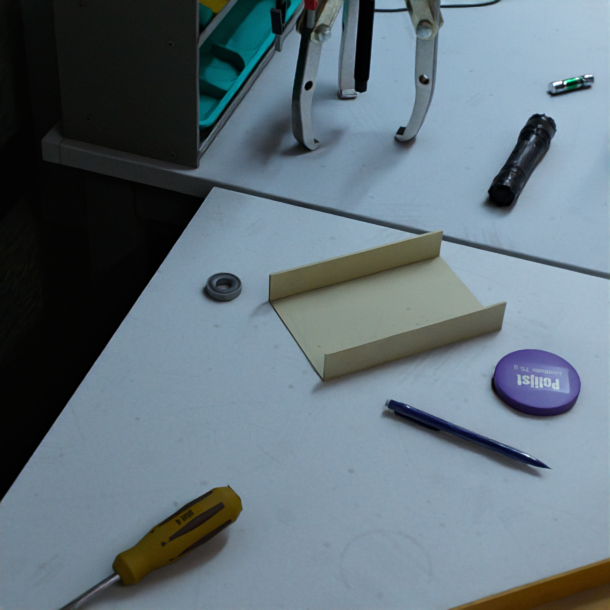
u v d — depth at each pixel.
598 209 1.250
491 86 1.414
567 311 1.131
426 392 1.044
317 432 1.003
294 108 1.264
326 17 1.206
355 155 1.298
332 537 0.925
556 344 1.097
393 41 1.479
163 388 1.031
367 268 1.147
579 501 0.964
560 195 1.264
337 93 1.386
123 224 1.341
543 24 1.529
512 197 1.237
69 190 1.402
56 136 1.295
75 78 1.242
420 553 0.919
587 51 1.486
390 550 0.919
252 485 0.958
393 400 1.020
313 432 1.003
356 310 1.114
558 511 0.955
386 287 1.140
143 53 1.199
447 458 0.990
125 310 1.419
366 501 0.953
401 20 1.518
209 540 0.917
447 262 1.174
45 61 1.304
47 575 0.887
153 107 1.235
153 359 1.056
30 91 1.334
